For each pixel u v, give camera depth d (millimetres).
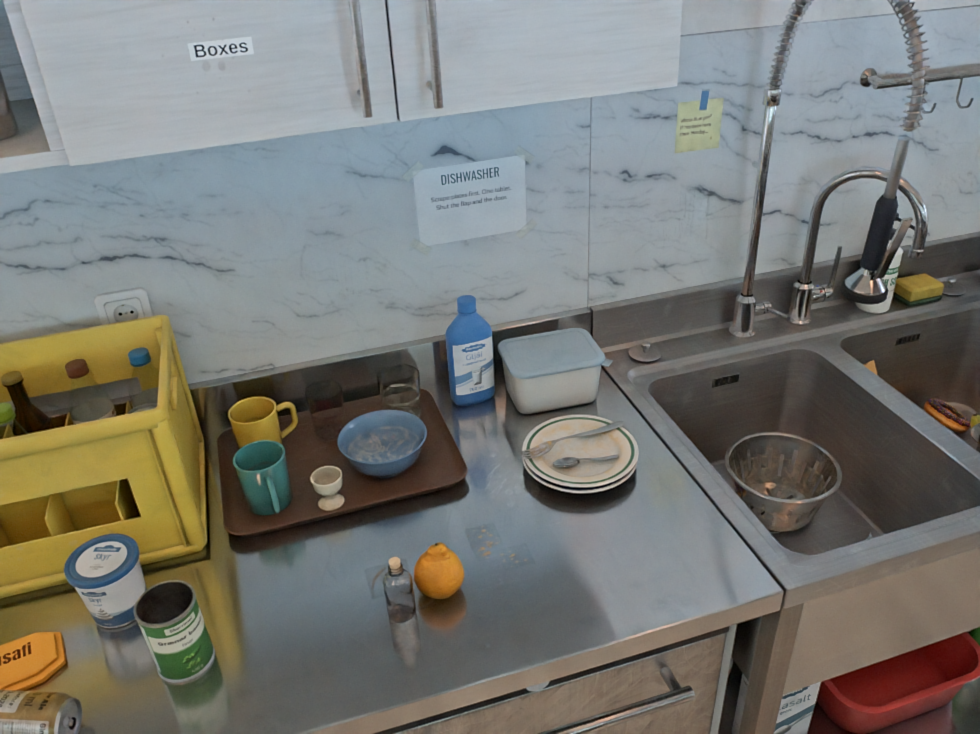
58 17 867
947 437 1443
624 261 1651
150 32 900
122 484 1240
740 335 1733
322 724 1005
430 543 1263
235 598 1185
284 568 1231
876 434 1570
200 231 1368
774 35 1503
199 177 1324
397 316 1559
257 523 1311
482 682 1048
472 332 1490
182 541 1246
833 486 1550
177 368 1387
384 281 1515
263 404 1452
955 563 1290
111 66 905
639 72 1096
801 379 1748
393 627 1128
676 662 1289
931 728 1660
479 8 994
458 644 1099
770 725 1351
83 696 1052
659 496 1329
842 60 1572
